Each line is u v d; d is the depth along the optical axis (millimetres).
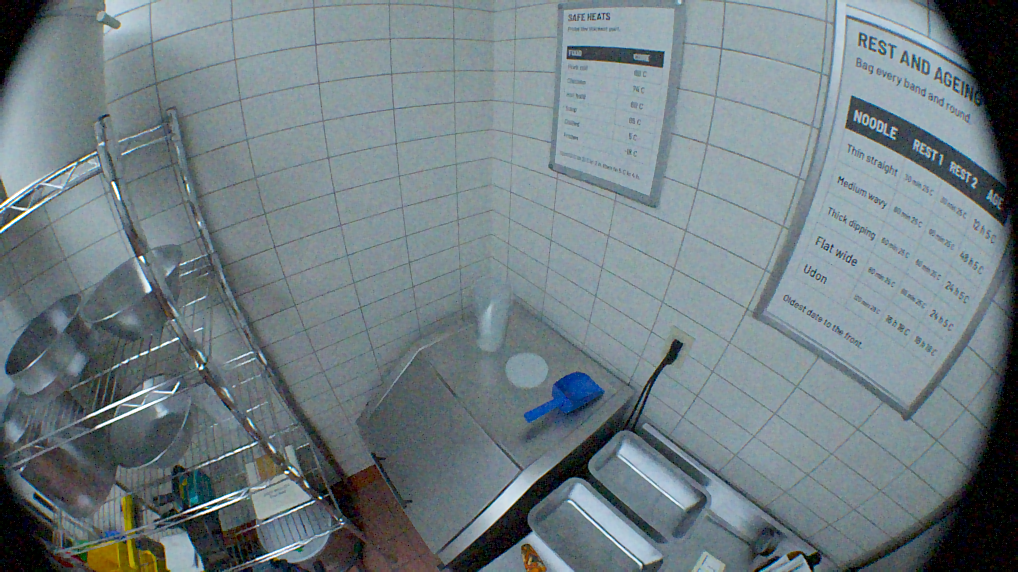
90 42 170
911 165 230
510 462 709
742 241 567
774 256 516
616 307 916
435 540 698
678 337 766
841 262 395
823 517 452
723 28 422
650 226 743
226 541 1051
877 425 348
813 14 272
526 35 800
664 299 776
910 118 203
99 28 179
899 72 187
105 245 466
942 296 216
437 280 1232
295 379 1017
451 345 1022
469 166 1086
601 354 1027
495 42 900
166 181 535
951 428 176
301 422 1054
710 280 656
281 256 824
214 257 660
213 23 439
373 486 1529
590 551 616
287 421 1062
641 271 808
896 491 276
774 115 423
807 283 465
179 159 512
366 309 1089
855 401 399
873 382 357
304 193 792
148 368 641
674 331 771
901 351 302
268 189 724
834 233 395
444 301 1303
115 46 298
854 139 310
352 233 938
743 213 546
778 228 493
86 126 222
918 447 247
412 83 829
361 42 686
